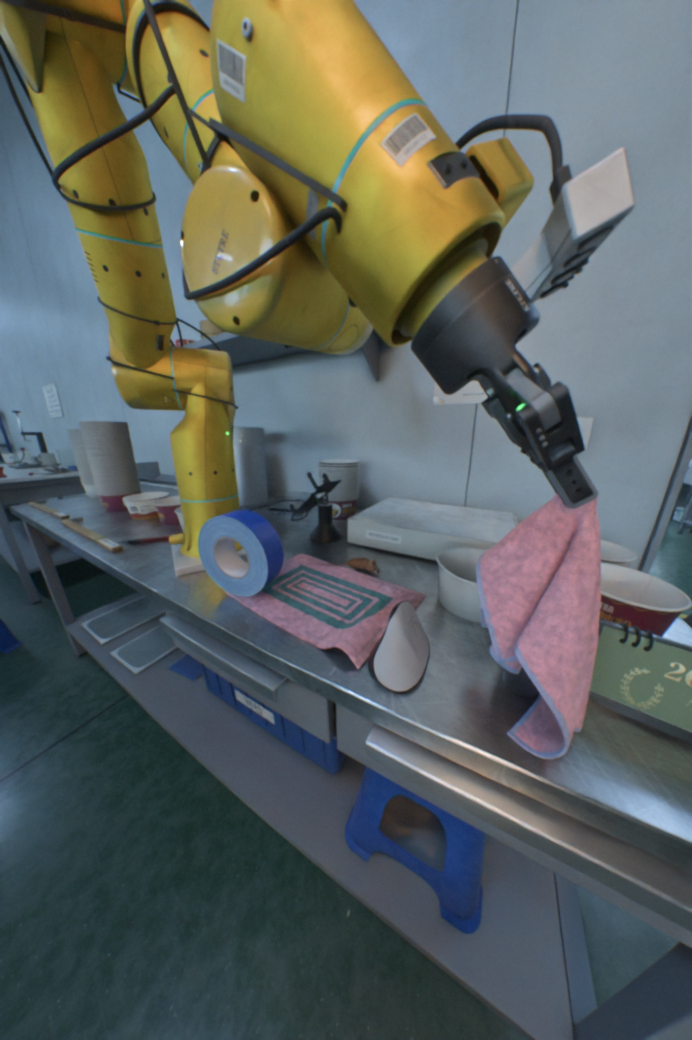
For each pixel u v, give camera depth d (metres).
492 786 0.226
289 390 1.050
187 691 0.879
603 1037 0.289
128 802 0.716
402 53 0.608
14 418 3.119
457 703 0.263
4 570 2.005
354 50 0.112
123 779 0.769
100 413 1.892
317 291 0.210
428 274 0.144
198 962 0.478
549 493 0.735
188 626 0.427
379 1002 0.445
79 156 0.211
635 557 0.450
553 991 0.367
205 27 0.212
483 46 0.541
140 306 0.371
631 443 0.621
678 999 0.222
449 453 0.837
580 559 0.182
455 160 0.124
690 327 0.523
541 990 0.368
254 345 0.893
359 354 0.883
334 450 1.027
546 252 0.138
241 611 0.405
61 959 0.469
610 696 0.249
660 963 0.246
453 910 0.433
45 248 1.700
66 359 1.958
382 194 0.126
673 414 0.572
